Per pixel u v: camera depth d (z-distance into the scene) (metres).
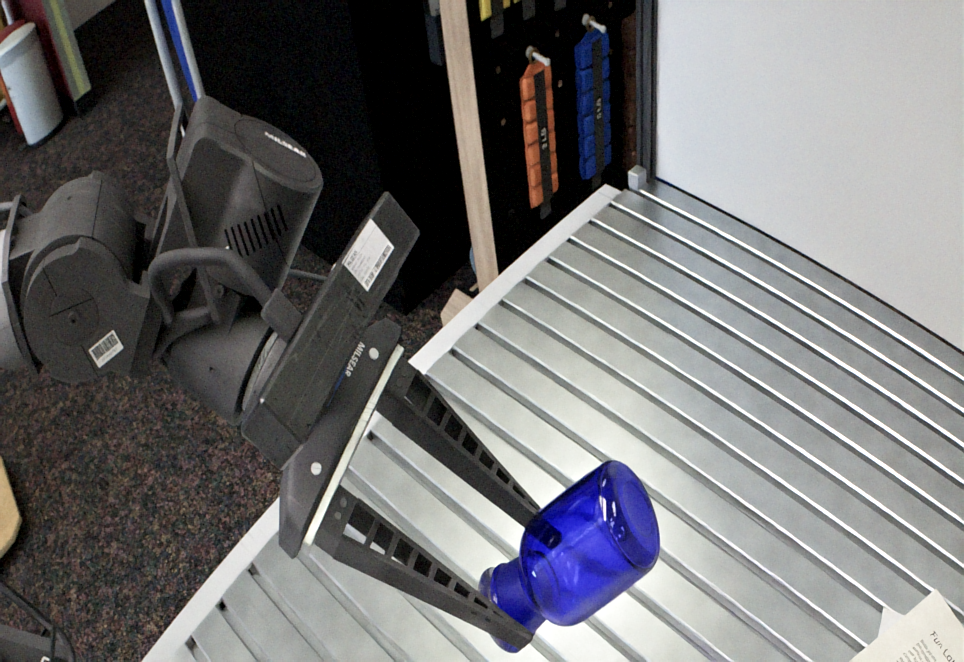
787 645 0.628
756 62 0.751
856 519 0.690
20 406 2.037
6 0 2.728
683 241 0.874
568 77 1.568
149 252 0.303
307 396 0.293
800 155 0.792
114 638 1.647
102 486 1.871
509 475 0.437
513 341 0.778
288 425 0.285
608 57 1.646
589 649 0.615
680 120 0.859
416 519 0.667
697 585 0.663
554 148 1.608
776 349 0.789
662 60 0.819
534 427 0.722
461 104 1.408
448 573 0.397
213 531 1.807
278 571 0.636
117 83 3.291
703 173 0.889
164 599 1.706
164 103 3.060
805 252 0.869
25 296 0.243
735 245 0.882
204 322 0.307
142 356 0.303
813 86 0.730
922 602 0.650
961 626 0.641
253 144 0.291
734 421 0.737
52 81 2.946
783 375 0.771
